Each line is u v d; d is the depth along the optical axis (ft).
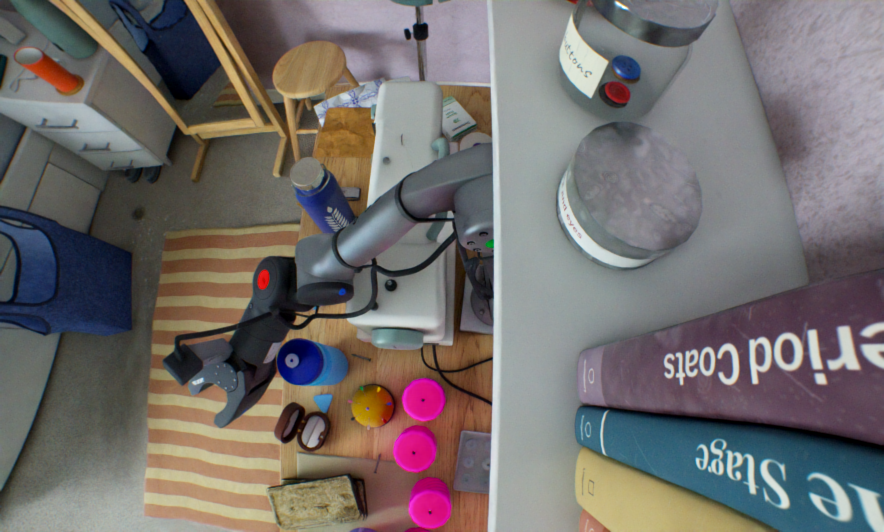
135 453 4.495
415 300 1.628
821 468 0.172
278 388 4.747
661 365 0.364
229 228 5.267
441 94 1.918
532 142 0.739
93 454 4.478
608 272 0.675
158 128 5.006
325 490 2.032
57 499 4.336
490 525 0.595
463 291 2.552
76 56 3.835
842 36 0.627
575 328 0.651
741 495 0.221
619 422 0.449
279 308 1.508
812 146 0.666
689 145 0.745
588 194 0.582
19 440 4.405
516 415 0.618
